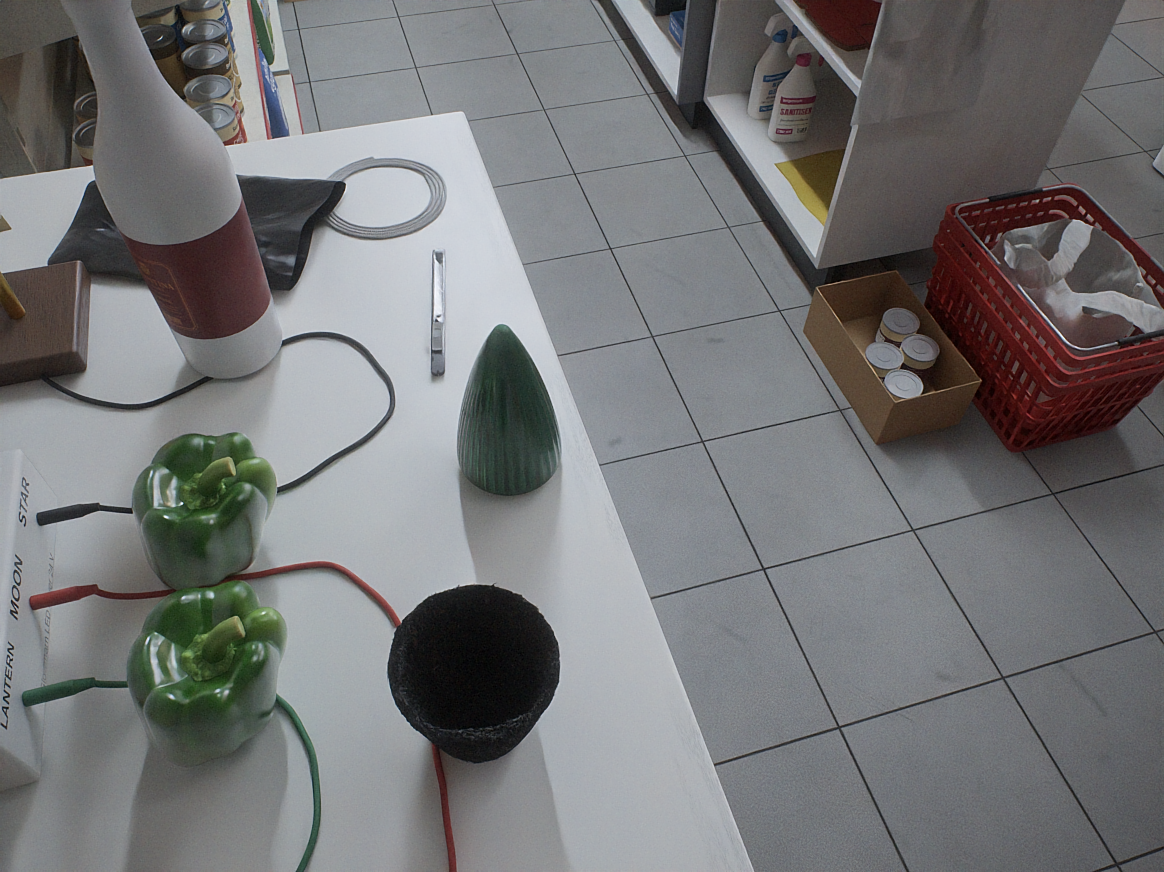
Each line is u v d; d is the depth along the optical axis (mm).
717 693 1496
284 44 2454
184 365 707
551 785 517
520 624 512
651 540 1674
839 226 1907
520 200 2276
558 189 2306
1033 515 1725
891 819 1379
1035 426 1744
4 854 489
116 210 571
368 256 789
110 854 490
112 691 546
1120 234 1779
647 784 519
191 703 460
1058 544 1686
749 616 1583
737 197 2301
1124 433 1853
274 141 889
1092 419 1787
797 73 2118
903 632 1571
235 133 1429
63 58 1687
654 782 519
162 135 546
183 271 604
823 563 1652
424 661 516
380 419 678
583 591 593
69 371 695
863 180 1826
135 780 514
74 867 486
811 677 1517
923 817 1382
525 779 519
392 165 869
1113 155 2445
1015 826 1377
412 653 498
